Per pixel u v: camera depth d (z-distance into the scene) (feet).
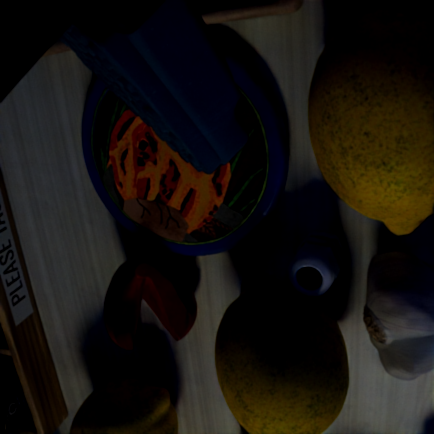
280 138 0.941
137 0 0.200
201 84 0.266
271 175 0.978
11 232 1.280
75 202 1.203
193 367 1.330
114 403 1.252
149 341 1.336
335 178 0.786
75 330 1.404
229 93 0.287
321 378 0.954
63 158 1.155
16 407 1.419
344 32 0.715
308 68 0.901
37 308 1.408
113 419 1.236
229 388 0.997
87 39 0.225
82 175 1.161
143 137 1.027
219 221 1.062
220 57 0.263
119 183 1.093
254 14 0.839
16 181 1.228
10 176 1.227
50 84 1.075
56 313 1.397
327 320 0.999
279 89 0.936
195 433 1.446
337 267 0.993
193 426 1.435
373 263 0.923
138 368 1.395
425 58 0.666
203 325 1.255
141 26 0.215
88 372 1.468
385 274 0.899
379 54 0.674
